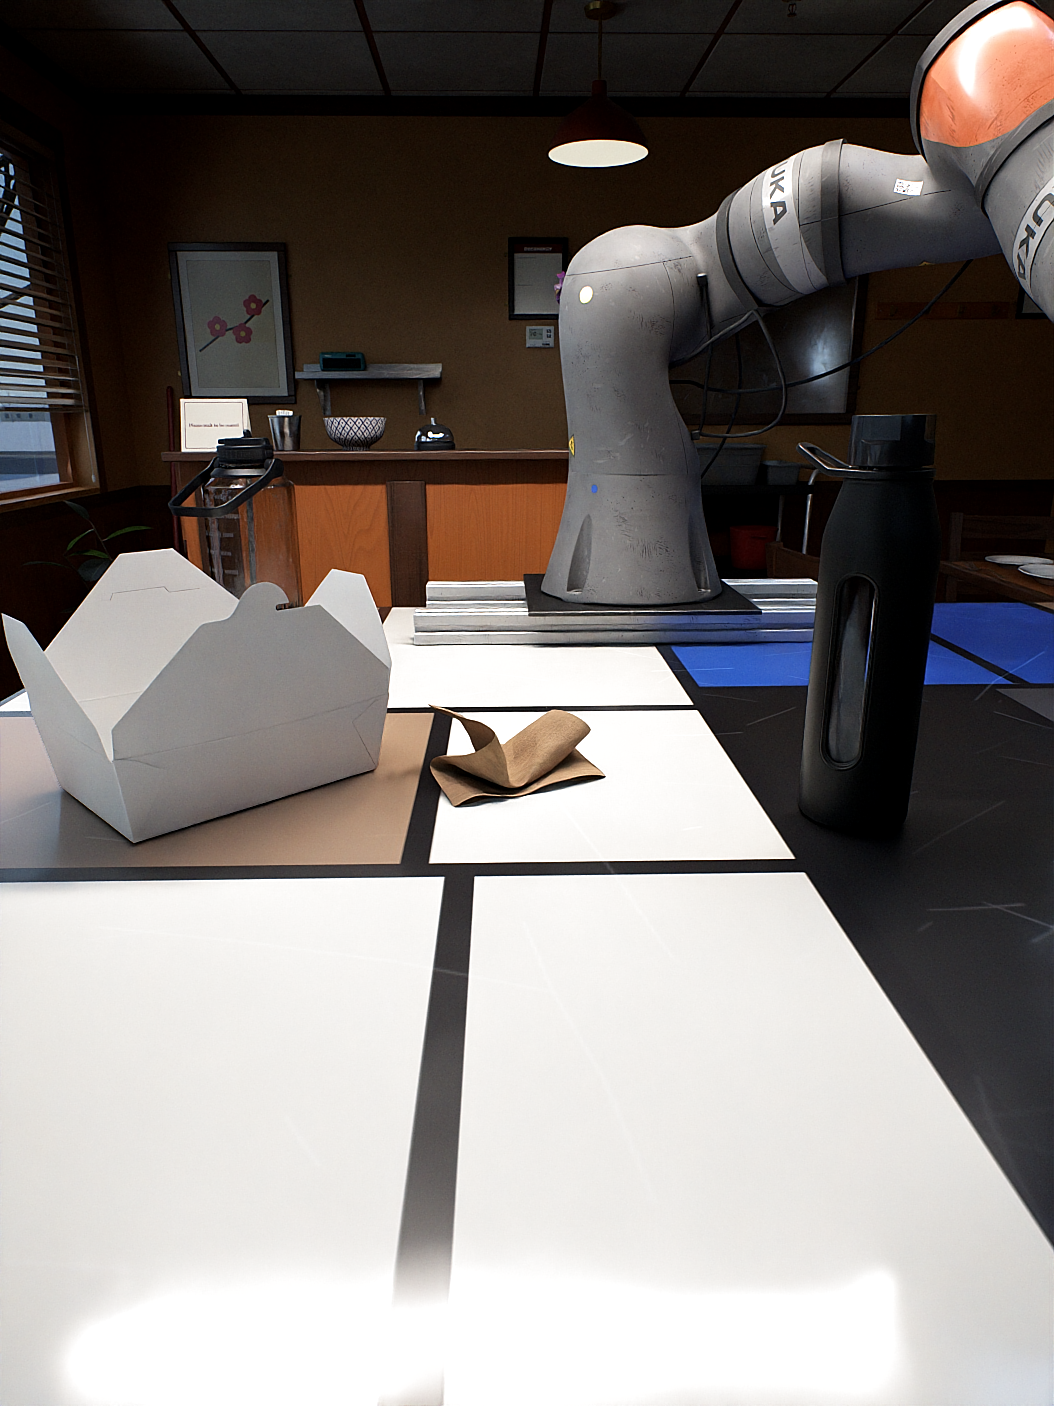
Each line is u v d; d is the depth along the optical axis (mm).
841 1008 449
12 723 873
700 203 4014
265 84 3709
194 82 3685
